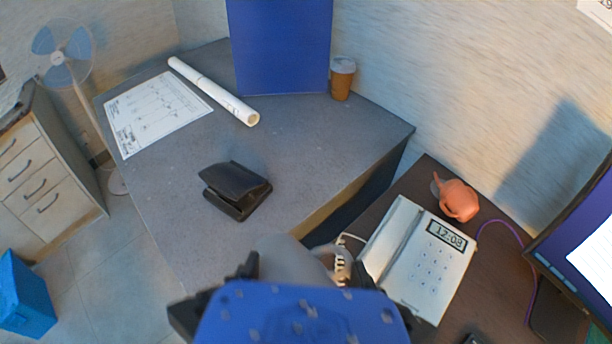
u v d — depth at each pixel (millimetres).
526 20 306
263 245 245
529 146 451
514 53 372
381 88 720
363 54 692
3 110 720
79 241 1341
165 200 550
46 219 1085
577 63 261
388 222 502
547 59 316
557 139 380
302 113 728
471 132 569
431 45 521
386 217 549
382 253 475
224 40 1115
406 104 685
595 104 264
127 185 578
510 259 505
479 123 538
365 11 593
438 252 480
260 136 669
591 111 279
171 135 684
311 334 106
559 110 347
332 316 118
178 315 135
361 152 633
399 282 466
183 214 528
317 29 624
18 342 855
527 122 429
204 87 780
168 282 1225
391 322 115
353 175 588
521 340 380
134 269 1257
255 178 529
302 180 580
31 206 972
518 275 477
